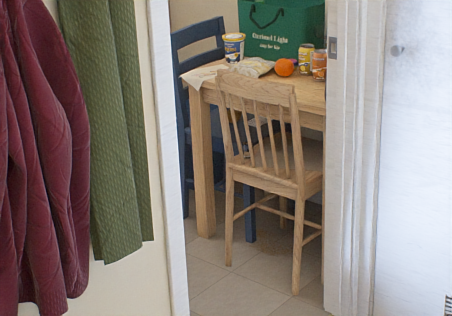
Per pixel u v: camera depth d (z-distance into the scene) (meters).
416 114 2.440
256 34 3.276
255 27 3.266
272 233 3.456
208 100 3.163
